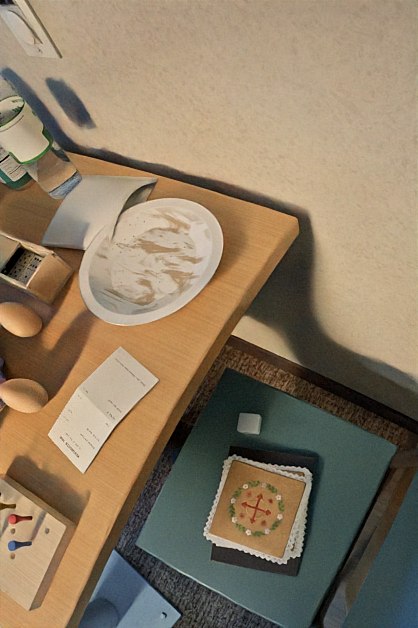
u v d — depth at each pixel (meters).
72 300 0.357
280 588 0.561
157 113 0.314
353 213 0.359
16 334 0.326
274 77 0.236
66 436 0.331
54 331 0.352
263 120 0.282
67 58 0.272
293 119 0.270
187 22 0.209
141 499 1.060
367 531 1.043
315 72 0.221
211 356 0.359
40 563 0.299
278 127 0.284
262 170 0.348
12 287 0.362
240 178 0.374
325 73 0.219
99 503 0.323
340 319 0.629
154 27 0.220
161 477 1.070
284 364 1.043
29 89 0.329
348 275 0.483
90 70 0.280
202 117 0.302
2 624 0.305
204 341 0.346
